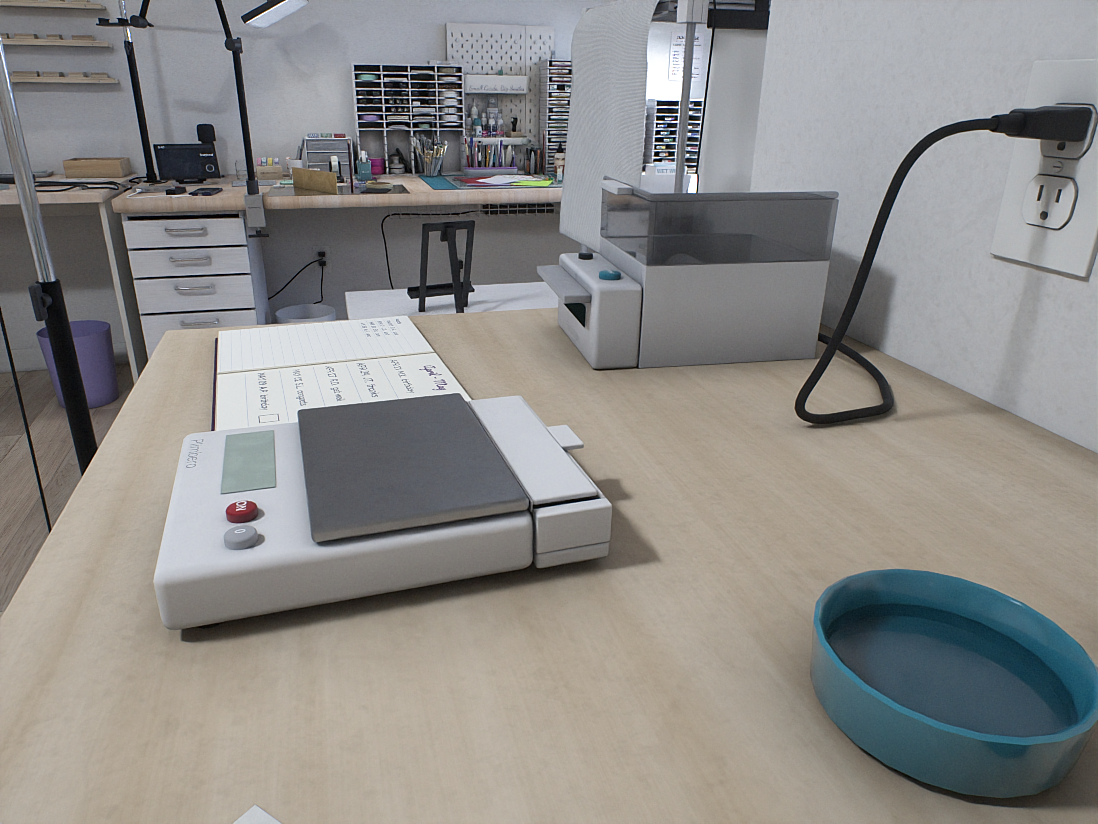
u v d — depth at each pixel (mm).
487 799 225
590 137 1123
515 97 3248
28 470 2358
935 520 374
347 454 348
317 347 581
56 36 2737
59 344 982
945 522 373
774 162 740
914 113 562
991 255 509
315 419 384
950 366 551
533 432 382
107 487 394
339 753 240
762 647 288
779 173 733
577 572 331
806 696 265
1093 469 427
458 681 269
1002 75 488
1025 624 268
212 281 2566
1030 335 486
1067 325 461
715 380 550
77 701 258
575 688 267
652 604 311
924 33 547
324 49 3020
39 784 228
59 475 2330
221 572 281
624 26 964
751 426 476
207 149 2784
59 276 3071
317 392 496
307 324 636
